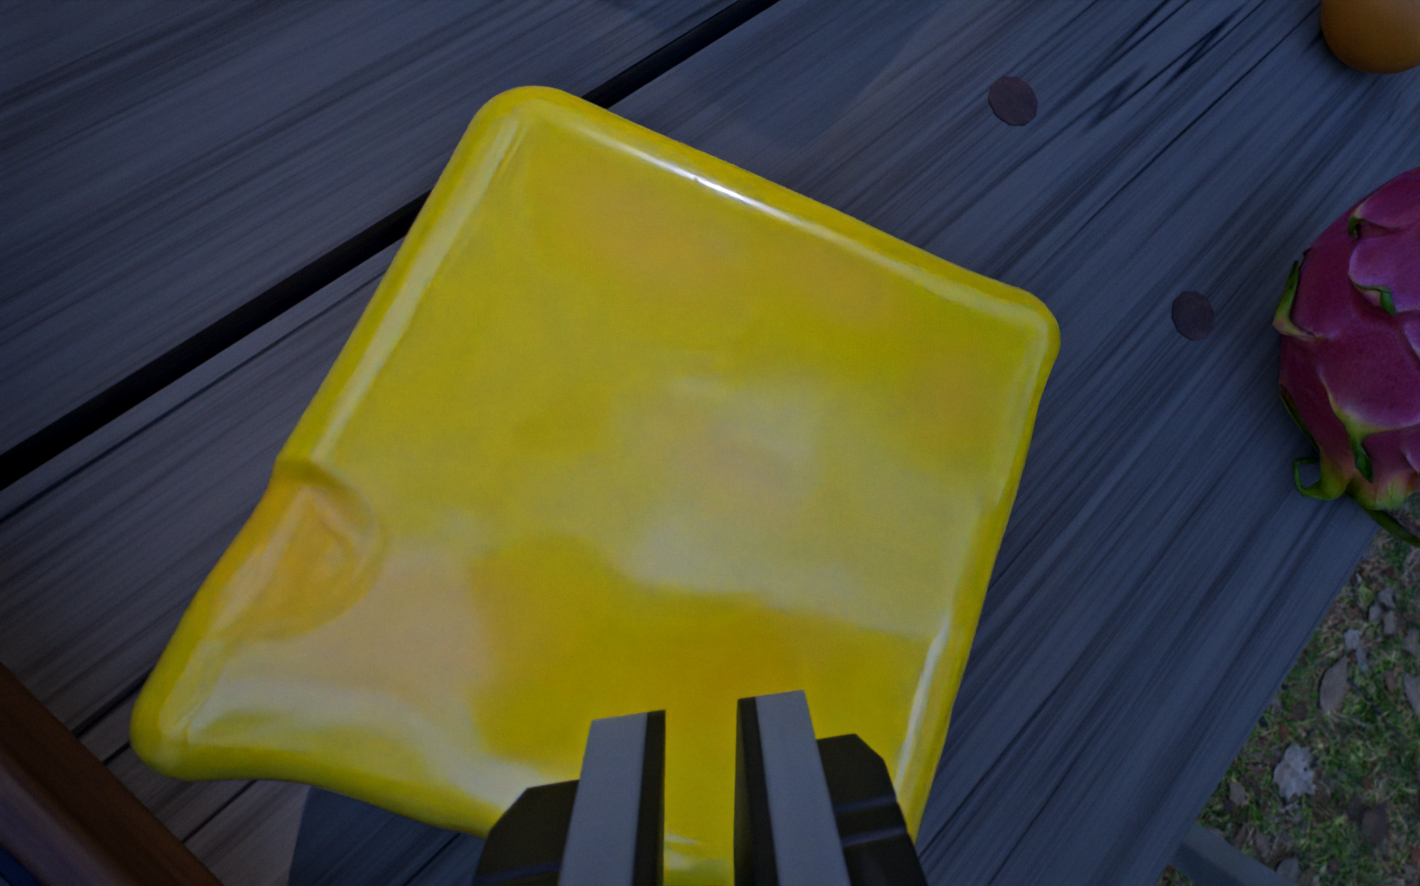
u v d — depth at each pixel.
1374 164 0.322
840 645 0.118
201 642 0.094
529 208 0.114
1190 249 0.280
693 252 0.121
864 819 0.072
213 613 0.095
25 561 0.158
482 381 0.107
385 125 0.195
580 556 0.108
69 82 0.174
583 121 0.119
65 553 0.161
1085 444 0.251
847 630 0.119
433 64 0.202
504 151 0.114
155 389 0.180
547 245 0.114
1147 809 0.237
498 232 0.112
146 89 0.179
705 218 0.122
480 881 0.063
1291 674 1.179
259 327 0.191
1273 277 0.292
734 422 0.118
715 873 0.108
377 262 0.189
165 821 0.159
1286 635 0.266
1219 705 0.252
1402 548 1.299
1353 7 0.292
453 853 0.175
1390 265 0.217
